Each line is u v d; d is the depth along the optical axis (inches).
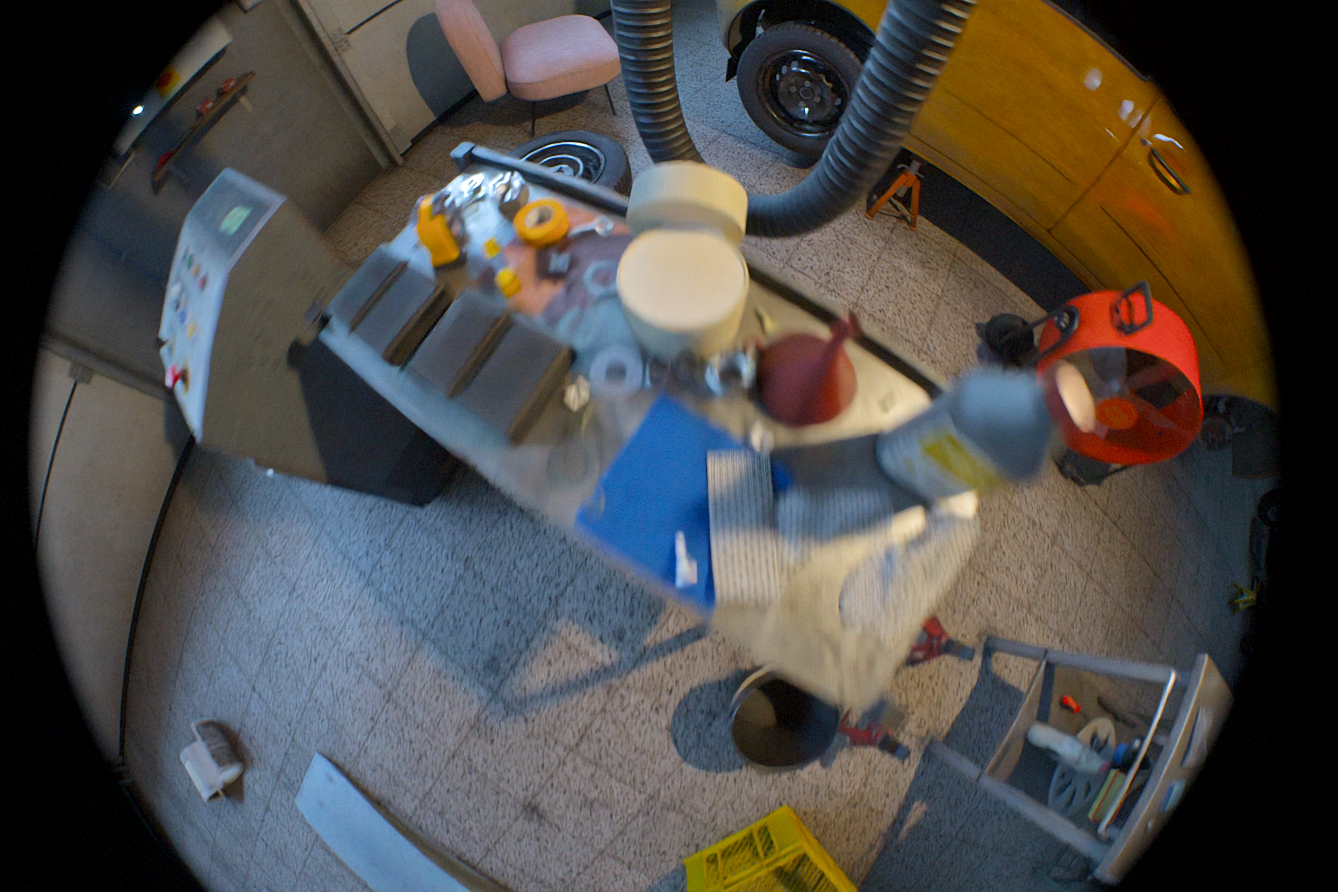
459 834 41.69
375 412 33.18
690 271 14.51
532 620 48.41
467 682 46.81
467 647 47.78
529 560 49.94
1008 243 58.77
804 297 17.29
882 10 27.17
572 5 68.00
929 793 40.78
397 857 38.20
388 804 42.40
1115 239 29.99
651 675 46.68
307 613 48.79
